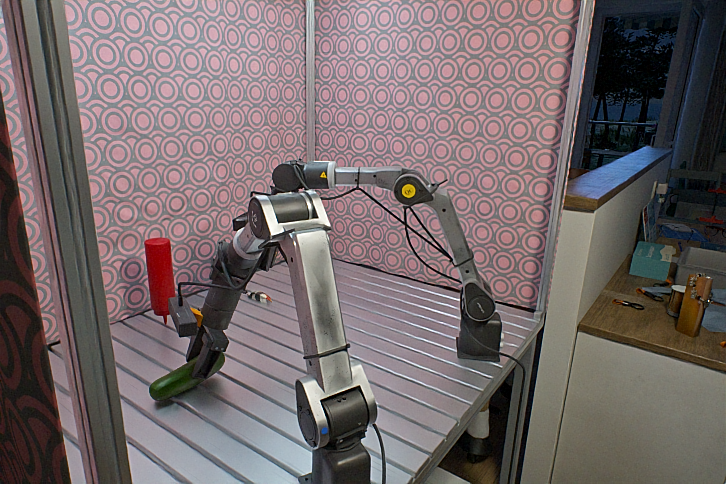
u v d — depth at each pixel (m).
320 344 0.624
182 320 0.823
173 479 0.689
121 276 1.138
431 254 1.417
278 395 0.887
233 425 0.804
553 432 1.410
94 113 1.018
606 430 1.341
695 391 1.187
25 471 0.308
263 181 1.455
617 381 1.294
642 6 4.811
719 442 1.180
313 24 1.457
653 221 2.160
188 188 1.248
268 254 1.029
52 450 0.273
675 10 4.686
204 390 0.908
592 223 1.217
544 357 1.374
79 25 0.963
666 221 2.647
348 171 0.971
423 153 1.360
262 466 0.718
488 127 1.239
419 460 0.740
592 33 5.095
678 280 1.596
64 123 0.238
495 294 1.329
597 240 1.310
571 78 1.071
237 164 1.371
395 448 0.763
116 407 0.289
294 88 1.490
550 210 1.200
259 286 1.380
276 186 0.985
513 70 1.169
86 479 0.301
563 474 1.450
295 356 1.020
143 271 1.185
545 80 1.132
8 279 0.248
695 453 1.218
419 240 1.430
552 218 1.165
